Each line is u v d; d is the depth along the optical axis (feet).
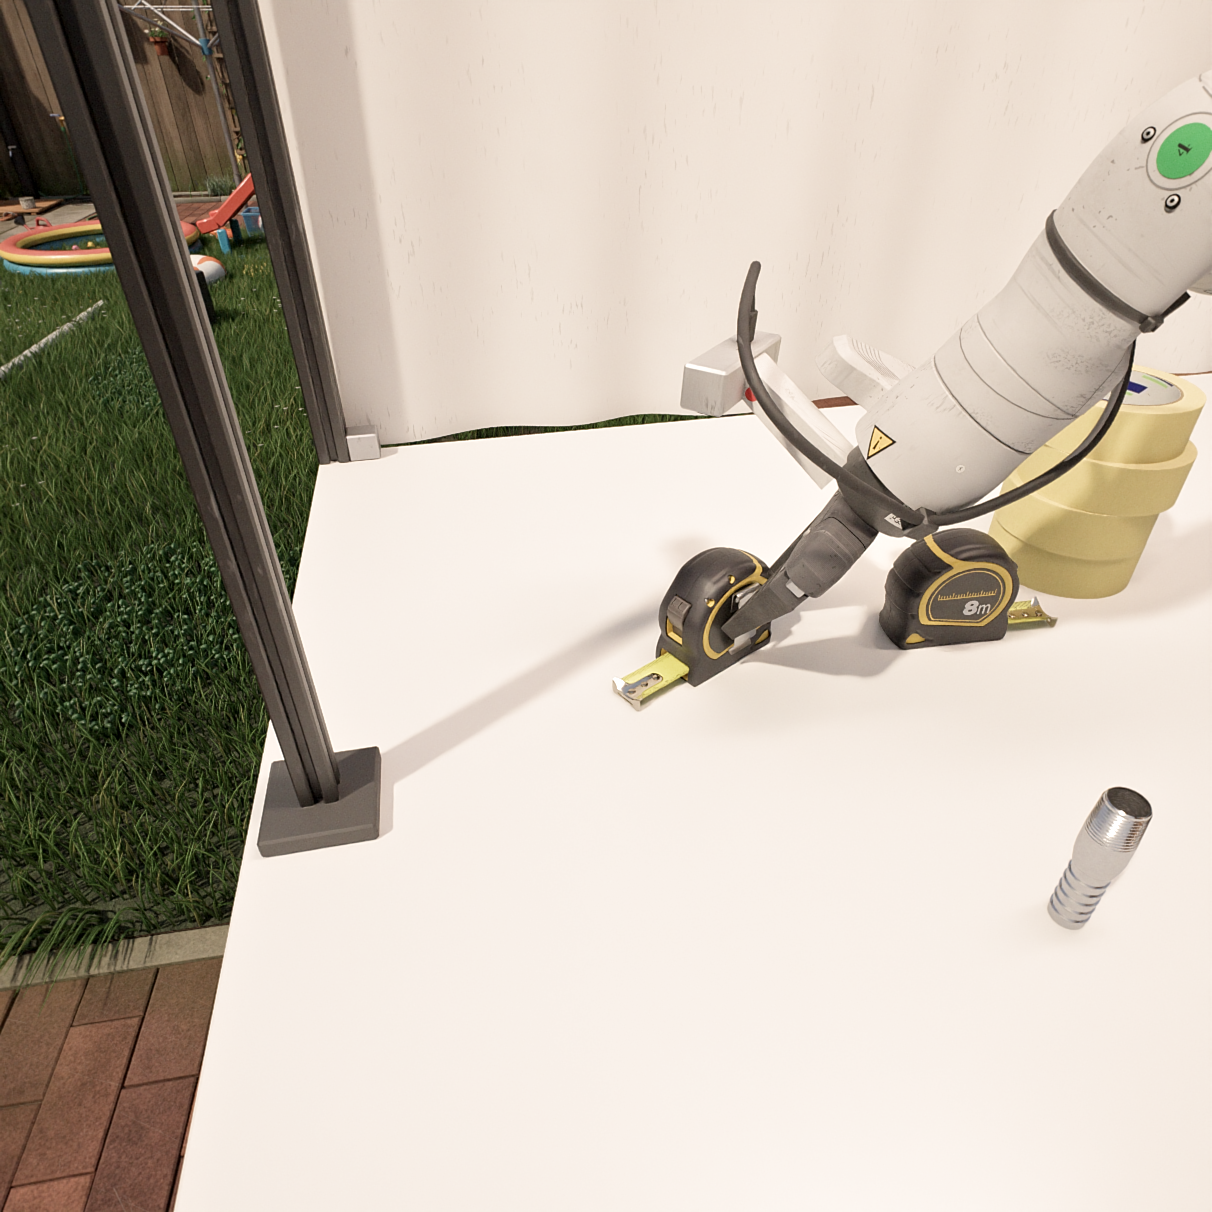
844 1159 0.989
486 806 1.446
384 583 2.037
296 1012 1.143
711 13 2.250
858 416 2.901
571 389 2.777
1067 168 2.700
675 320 2.739
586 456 2.642
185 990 4.122
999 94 2.547
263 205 2.156
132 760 5.167
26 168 23.409
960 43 2.440
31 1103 3.722
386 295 2.469
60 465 8.772
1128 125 1.016
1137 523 1.837
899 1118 1.026
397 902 1.287
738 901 1.284
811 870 1.330
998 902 1.279
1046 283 1.118
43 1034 3.946
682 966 1.195
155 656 6.072
